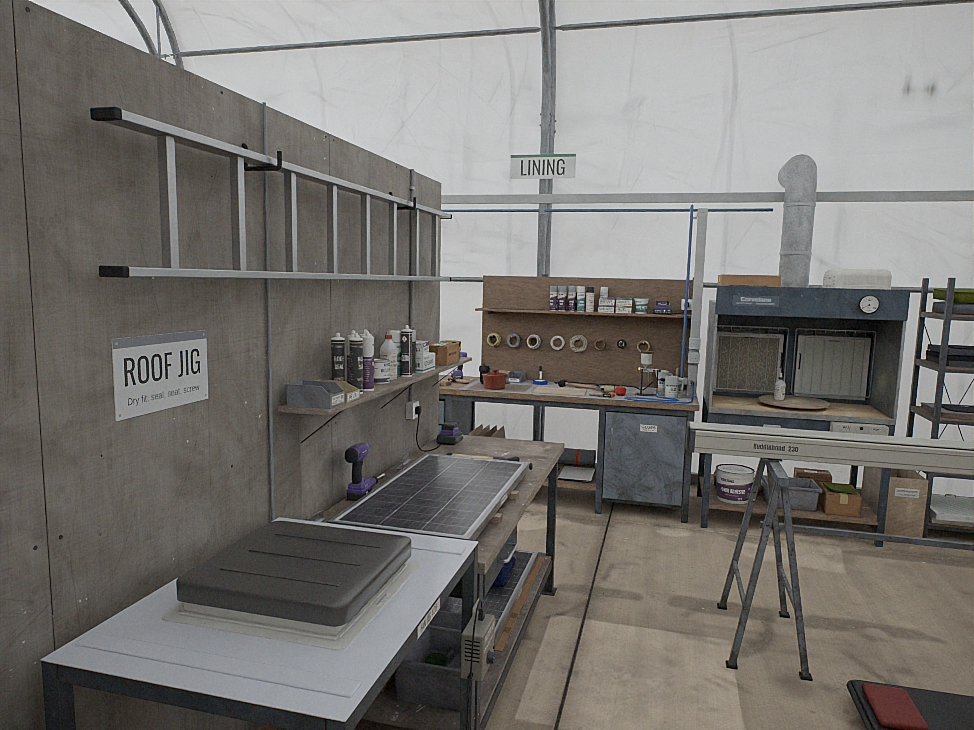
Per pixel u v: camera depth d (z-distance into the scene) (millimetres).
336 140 2618
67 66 1455
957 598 3892
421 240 3565
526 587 3408
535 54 5900
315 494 2612
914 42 5189
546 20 5396
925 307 5058
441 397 5385
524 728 2674
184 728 1944
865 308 4442
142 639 1500
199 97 1859
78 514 1546
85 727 1599
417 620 1611
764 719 2764
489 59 6011
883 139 5342
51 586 1489
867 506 4953
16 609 1409
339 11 6117
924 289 5046
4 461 1365
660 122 5744
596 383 5748
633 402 4971
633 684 2984
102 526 1615
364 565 1699
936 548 4639
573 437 6263
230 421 2072
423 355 3198
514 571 3515
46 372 1446
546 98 5635
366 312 2963
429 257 3697
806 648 3315
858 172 5415
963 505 4916
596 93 5846
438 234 3818
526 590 3375
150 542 1772
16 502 1395
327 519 2518
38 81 1391
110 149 1577
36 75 1386
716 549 4531
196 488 1937
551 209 5744
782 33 5389
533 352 5854
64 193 1465
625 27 5640
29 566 1432
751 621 3569
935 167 5275
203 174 1892
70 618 1541
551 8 5635
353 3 6044
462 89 6132
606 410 5064
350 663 1426
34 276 1407
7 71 1326
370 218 2950
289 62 6470
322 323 2591
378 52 6226
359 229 2853
